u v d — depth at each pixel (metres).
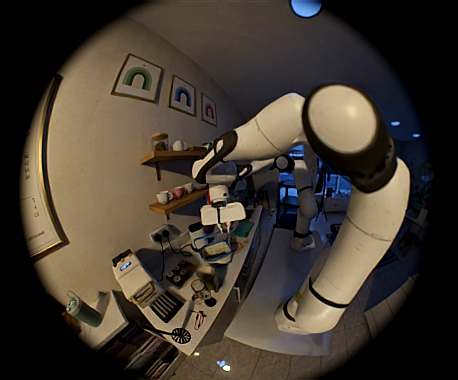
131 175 0.405
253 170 0.667
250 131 0.194
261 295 0.338
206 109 0.968
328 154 0.066
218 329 0.261
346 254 0.070
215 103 1.117
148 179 0.514
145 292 0.156
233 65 0.717
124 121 0.290
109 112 0.184
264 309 0.254
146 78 0.267
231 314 0.476
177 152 0.499
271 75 0.857
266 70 0.765
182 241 0.750
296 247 0.599
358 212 0.067
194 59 0.525
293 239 0.639
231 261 0.589
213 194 0.444
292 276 0.400
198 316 0.222
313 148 0.083
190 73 0.601
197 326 0.169
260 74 0.876
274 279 0.419
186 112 0.706
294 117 0.121
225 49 0.427
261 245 1.785
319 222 1.995
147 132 0.454
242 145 0.212
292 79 0.824
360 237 0.055
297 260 0.501
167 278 0.413
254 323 0.191
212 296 0.343
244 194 2.480
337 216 1.934
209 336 0.172
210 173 0.346
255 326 0.175
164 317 0.157
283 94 1.326
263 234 2.106
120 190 0.345
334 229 1.094
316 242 0.589
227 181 0.409
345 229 0.090
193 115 0.793
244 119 2.601
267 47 0.343
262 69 0.757
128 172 0.385
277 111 0.134
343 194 2.025
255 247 1.219
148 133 0.462
